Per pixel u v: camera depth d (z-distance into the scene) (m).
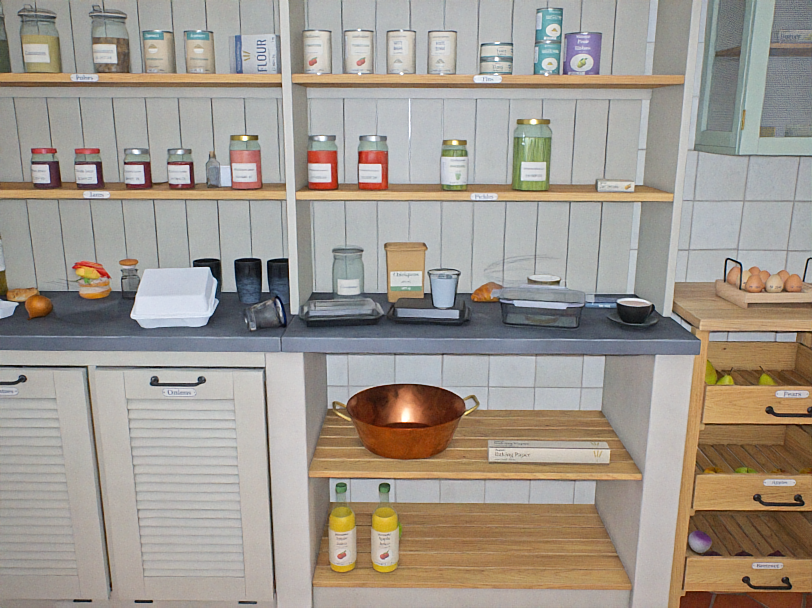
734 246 2.246
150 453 1.902
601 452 1.978
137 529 1.955
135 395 1.859
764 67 1.818
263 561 1.976
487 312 2.048
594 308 2.097
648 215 2.138
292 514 1.959
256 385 1.849
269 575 1.986
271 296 2.133
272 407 1.883
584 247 2.241
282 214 2.225
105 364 1.862
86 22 2.093
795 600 2.165
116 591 2.029
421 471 1.949
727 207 2.217
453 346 1.806
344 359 2.351
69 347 1.816
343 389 2.376
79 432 1.886
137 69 2.123
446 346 1.806
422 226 2.230
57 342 1.813
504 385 2.367
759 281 1.935
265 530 1.952
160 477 1.924
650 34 2.100
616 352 1.805
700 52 2.107
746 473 1.964
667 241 1.976
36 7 2.084
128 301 2.157
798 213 2.219
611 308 2.098
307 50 1.875
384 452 2.011
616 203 2.206
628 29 2.083
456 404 2.168
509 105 2.142
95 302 2.144
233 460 1.909
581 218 2.219
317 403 2.123
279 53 1.988
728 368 2.294
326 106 2.144
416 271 2.133
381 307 2.099
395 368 2.359
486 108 2.141
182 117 2.156
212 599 2.007
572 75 1.857
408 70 1.882
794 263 2.258
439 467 1.972
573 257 2.249
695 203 2.215
